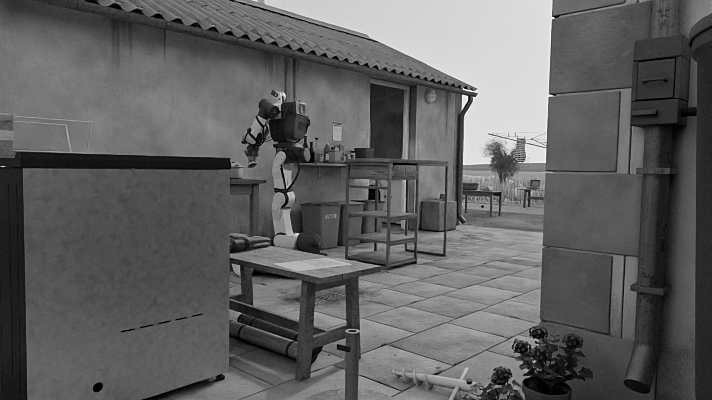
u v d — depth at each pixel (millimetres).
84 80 4229
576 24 1996
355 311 2456
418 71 7480
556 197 2069
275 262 2438
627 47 1880
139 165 1905
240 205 5386
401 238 4858
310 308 2244
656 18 1736
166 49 4717
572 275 2038
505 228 8111
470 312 3337
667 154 1742
